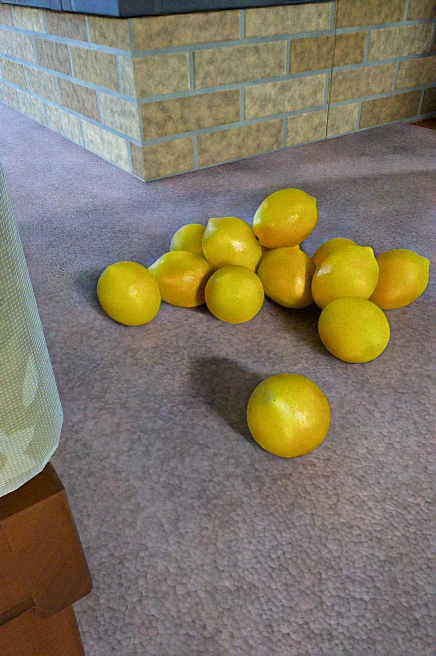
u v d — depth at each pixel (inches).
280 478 15.43
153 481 15.46
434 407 17.72
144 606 12.44
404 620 12.04
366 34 41.99
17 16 46.32
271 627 11.98
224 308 20.60
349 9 39.94
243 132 39.52
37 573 7.09
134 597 12.63
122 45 32.70
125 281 20.27
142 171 36.46
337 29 40.15
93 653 11.62
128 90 34.08
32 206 33.66
